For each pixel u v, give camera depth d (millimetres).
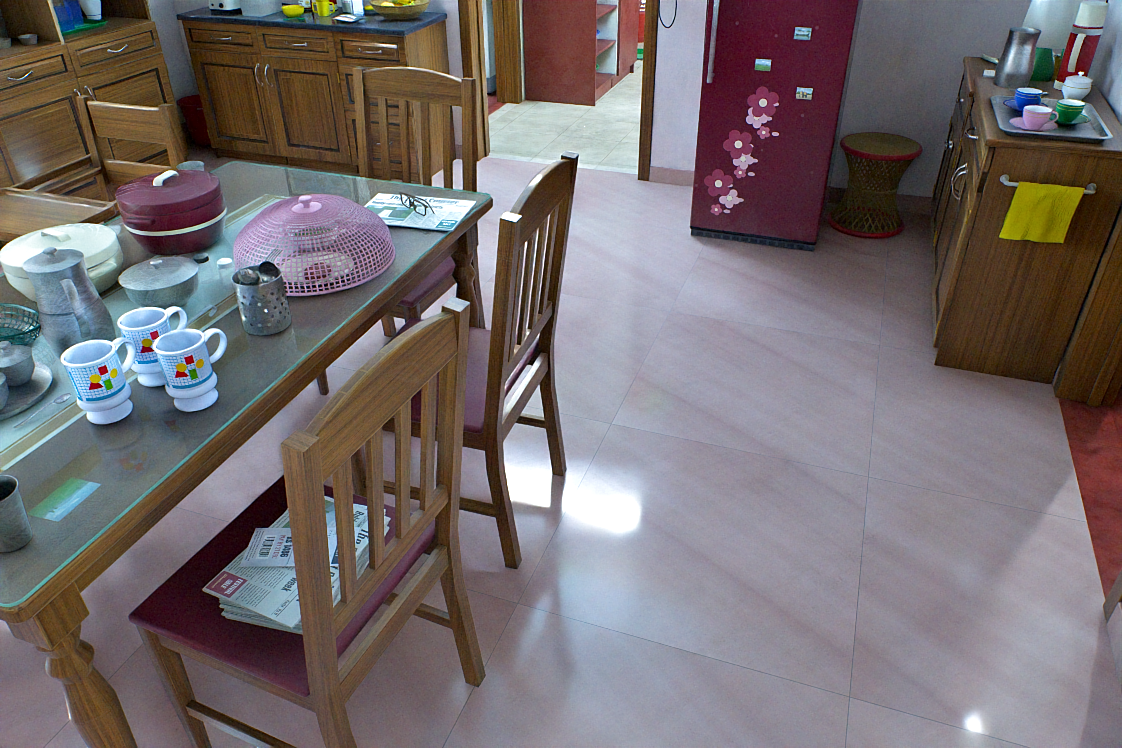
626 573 2176
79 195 4164
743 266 3680
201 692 1887
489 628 2031
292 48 4379
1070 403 2793
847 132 4091
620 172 4691
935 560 2204
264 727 1812
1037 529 2297
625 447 2617
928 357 3041
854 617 2049
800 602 2090
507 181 4587
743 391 2869
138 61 4350
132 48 4302
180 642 1462
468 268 2424
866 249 3816
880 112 3992
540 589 2133
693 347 3114
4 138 3748
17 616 1131
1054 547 2240
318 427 1086
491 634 2016
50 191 2483
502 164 4819
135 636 2020
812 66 3374
